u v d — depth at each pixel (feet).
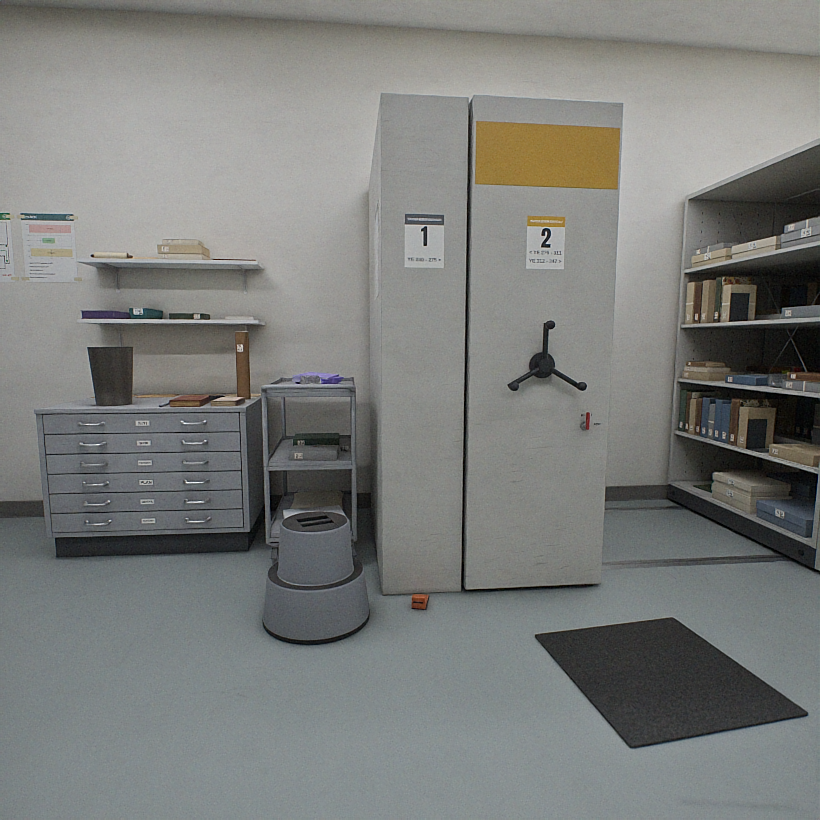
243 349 9.961
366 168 11.233
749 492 10.204
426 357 7.525
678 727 5.131
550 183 7.307
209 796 4.366
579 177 7.338
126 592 7.943
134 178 10.796
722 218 11.947
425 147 7.174
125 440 8.956
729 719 5.239
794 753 4.827
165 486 9.117
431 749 4.891
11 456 11.211
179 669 6.076
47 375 11.088
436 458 7.719
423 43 11.042
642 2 10.112
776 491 10.218
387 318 7.402
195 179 10.917
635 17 10.587
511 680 5.903
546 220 7.367
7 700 5.516
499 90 11.313
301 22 10.756
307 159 11.091
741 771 4.627
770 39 11.296
